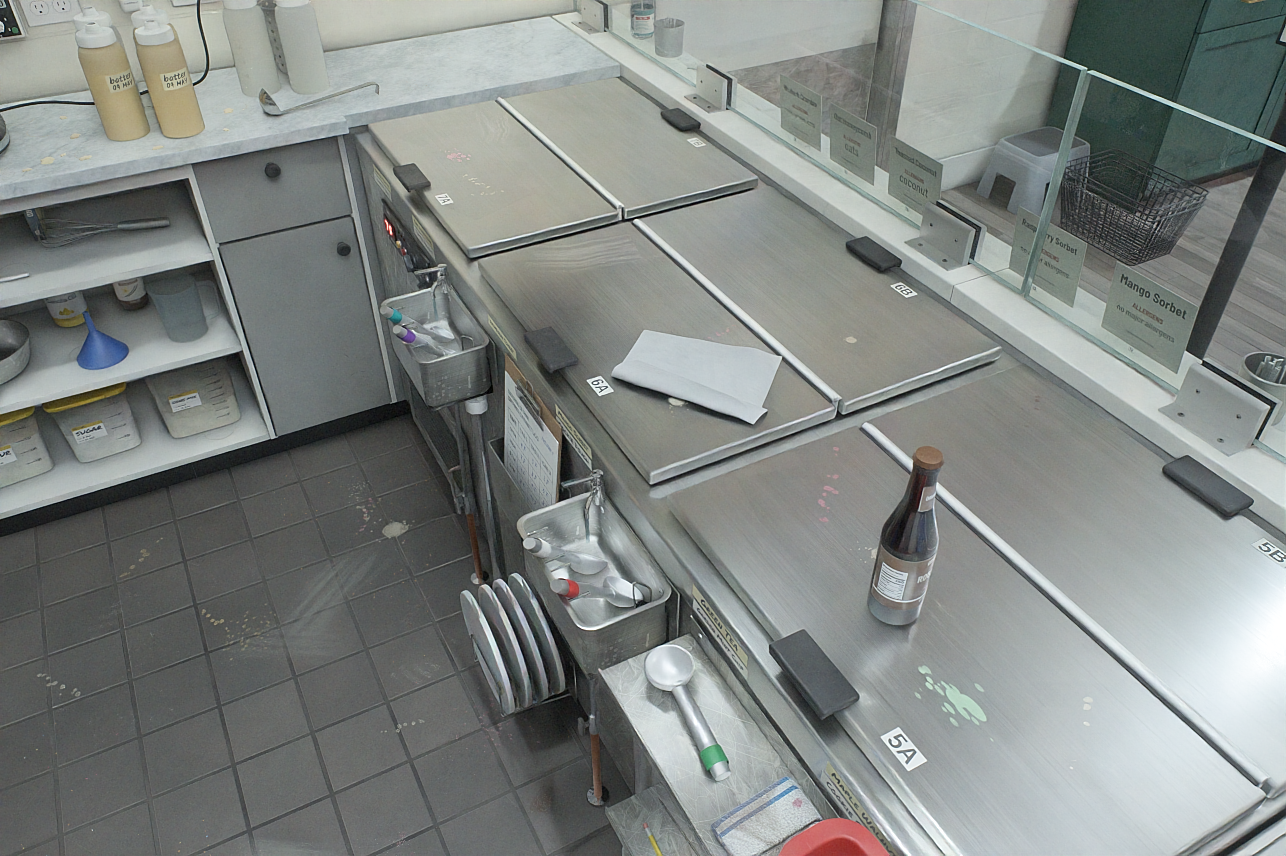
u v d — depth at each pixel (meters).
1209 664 1.081
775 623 1.125
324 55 2.541
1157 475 1.319
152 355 2.405
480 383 1.755
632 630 1.279
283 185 2.267
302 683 2.147
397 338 1.795
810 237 1.825
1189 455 1.351
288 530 2.506
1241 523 1.249
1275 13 3.498
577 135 2.185
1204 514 1.261
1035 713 1.033
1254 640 1.106
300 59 2.416
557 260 1.761
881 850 0.944
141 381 2.802
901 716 1.030
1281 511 1.255
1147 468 1.329
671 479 1.354
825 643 1.103
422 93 2.338
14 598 2.334
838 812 1.051
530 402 1.576
